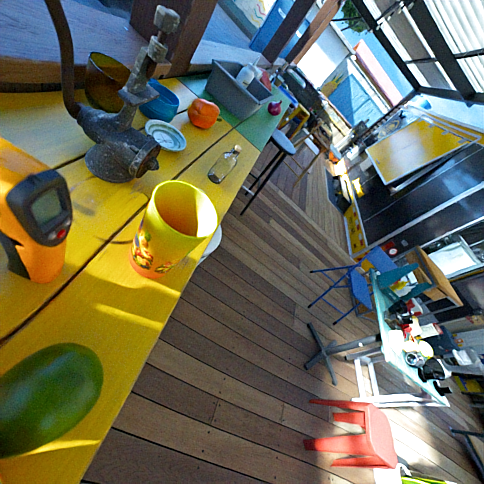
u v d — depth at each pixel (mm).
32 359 157
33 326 207
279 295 1954
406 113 4797
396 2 3633
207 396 1153
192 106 558
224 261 1748
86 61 379
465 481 2376
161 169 437
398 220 3113
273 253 2206
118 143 311
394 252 3241
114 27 506
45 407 143
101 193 327
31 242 165
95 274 268
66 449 183
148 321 283
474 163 2616
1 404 138
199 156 550
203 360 1249
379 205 3677
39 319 212
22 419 137
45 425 143
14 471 167
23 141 288
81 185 312
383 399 1645
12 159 136
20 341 197
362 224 3758
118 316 262
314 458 1347
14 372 150
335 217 3965
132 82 259
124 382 231
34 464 172
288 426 1353
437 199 2744
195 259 383
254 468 1102
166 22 218
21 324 204
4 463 166
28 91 347
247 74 884
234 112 817
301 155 4618
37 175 141
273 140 1664
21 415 137
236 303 1616
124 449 842
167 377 1081
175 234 227
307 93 5753
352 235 3806
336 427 1593
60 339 215
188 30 573
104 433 201
